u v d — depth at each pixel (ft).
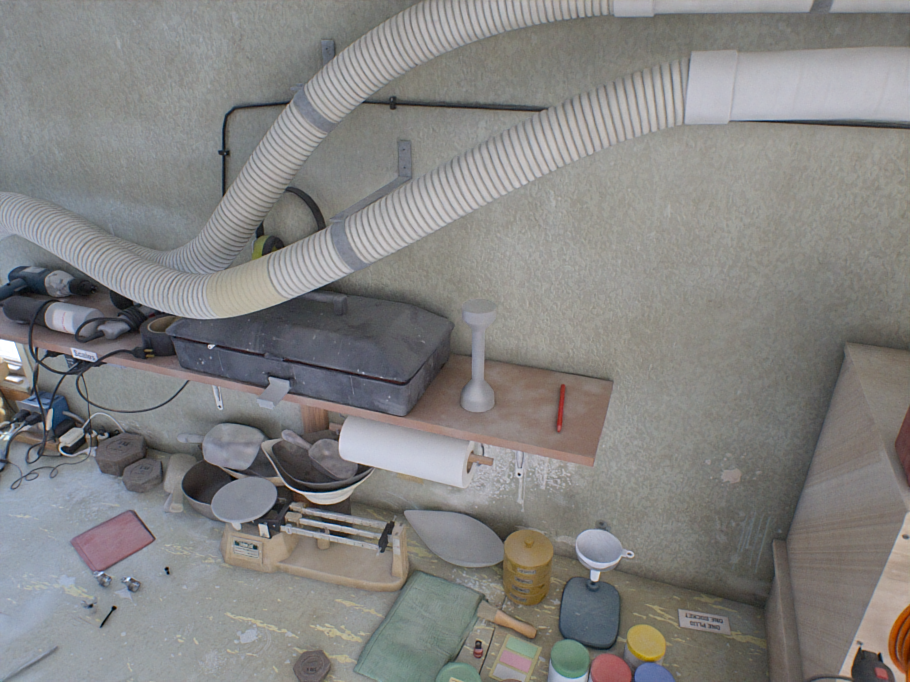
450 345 4.541
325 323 4.011
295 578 4.878
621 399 4.258
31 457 6.189
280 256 3.469
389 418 3.884
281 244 4.587
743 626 4.469
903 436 2.649
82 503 5.622
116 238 4.559
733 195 3.473
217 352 4.165
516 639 4.392
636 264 3.824
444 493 5.196
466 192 3.073
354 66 3.437
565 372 4.315
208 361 4.240
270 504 4.875
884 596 2.667
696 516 4.458
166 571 4.896
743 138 3.337
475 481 5.023
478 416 3.850
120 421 6.279
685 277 3.757
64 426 6.292
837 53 2.543
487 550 4.981
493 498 5.036
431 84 3.774
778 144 3.294
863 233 3.338
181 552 5.118
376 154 4.092
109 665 4.265
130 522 5.387
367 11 3.717
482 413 3.876
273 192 3.893
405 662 4.200
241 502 4.900
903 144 3.111
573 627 4.432
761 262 3.575
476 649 4.272
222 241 4.032
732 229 3.551
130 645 4.394
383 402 3.840
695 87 2.685
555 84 3.538
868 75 2.482
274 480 5.223
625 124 2.832
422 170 4.032
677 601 4.657
